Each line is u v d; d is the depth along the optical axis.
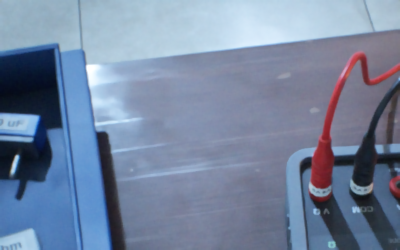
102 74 0.475
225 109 0.462
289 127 0.455
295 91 0.470
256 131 0.454
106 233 0.378
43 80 0.457
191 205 0.427
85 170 0.397
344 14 1.746
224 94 0.468
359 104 0.465
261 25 1.726
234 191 0.432
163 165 0.441
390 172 0.393
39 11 1.744
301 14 1.745
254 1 1.765
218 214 0.424
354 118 0.459
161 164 0.441
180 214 0.424
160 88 0.470
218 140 0.450
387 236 0.374
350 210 0.381
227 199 0.429
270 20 1.734
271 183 0.435
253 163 0.442
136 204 0.427
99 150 0.446
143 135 0.452
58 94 0.462
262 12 1.747
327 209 0.381
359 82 0.474
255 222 0.422
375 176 0.392
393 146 0.397
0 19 1.730
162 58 0.482
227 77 0.475
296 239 0.368
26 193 0.426
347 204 0.383
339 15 1.744
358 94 0.469
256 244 0.415
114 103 0.464
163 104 0.464
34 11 1.743
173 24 1.726
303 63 0.481
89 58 1.672
